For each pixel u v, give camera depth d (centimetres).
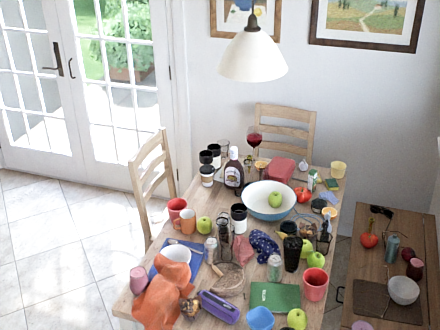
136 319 194.5
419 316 229.5
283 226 235.0
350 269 256.7
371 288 244.7
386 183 321.1
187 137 351.8
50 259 334.6
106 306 298.8
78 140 390.3
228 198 260.0
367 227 285.1
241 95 323.9
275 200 247.2
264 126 317.3
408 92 287.8
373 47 279.7
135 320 196.2
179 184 378.4
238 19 298.5
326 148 322.8
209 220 233.8
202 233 234.1
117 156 386.3
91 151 391.5
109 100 362.2
